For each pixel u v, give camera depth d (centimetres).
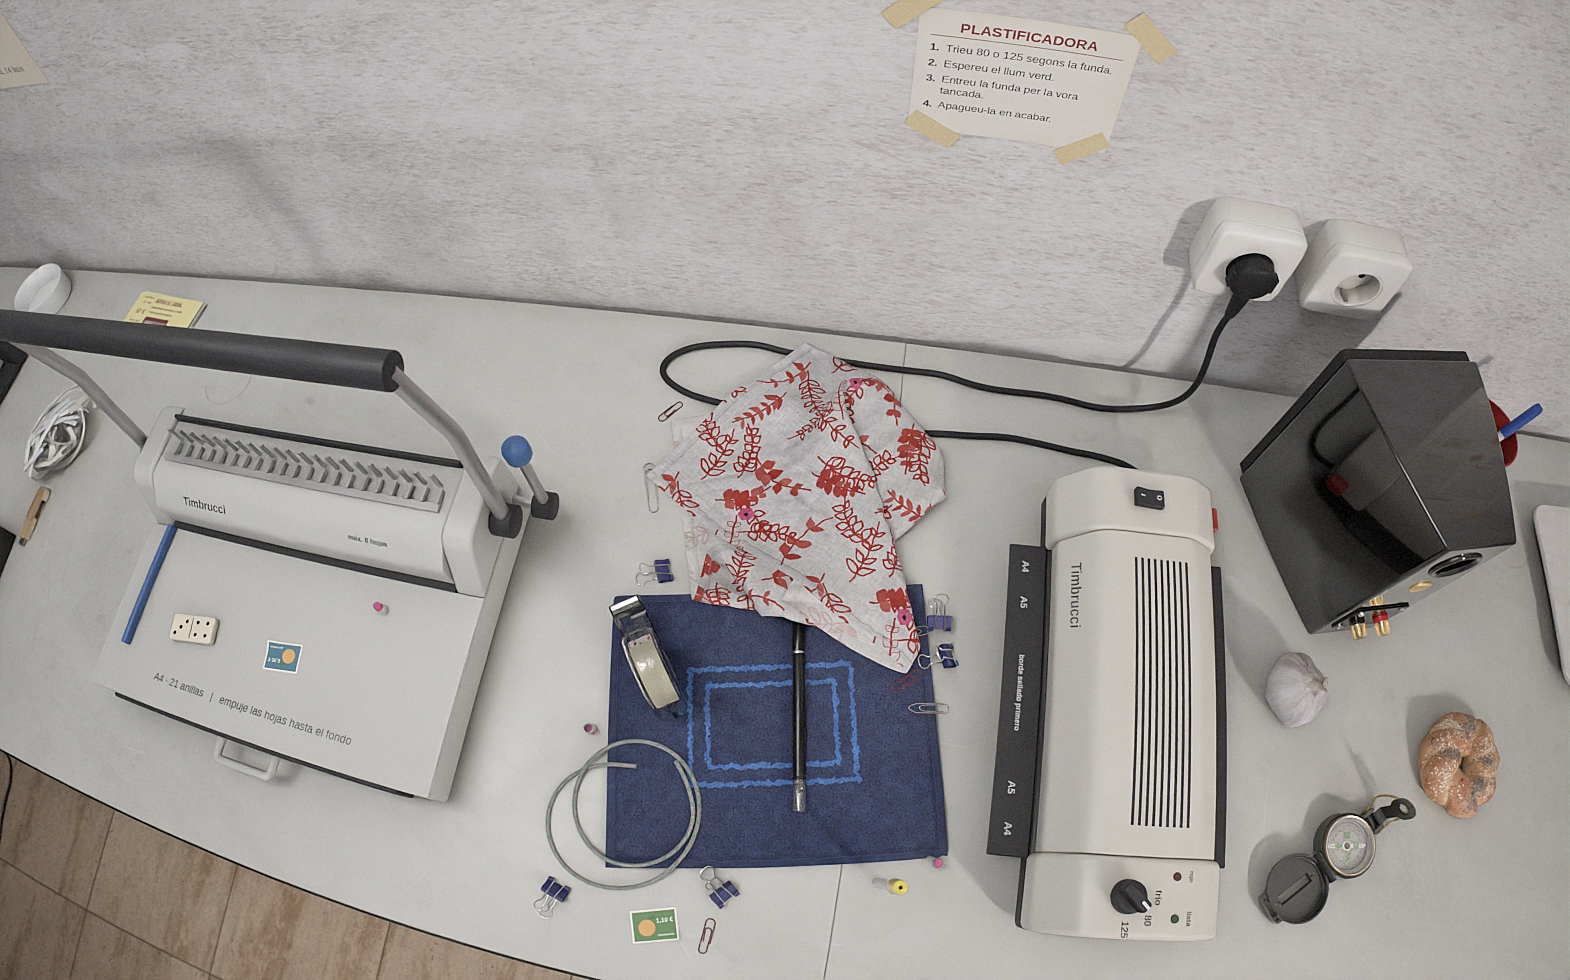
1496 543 46.5
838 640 64.9
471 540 61.3
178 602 64.6
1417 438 50.9
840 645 65.9
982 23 50.0
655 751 62.1
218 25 57.5
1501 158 47.2
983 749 61.5
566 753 62.6
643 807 60.0
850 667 65.0
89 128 69.9
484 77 60.6
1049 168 59.8
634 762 61.7
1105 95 52.8
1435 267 58.0
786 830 58.8
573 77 59.7
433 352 82.8
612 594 69.3
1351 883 53.1
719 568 69.9
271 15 56.5
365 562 64.9
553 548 71.5
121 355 47.1
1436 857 53.0
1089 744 53.7
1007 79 53.5
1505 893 50.3
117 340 46.4
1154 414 75.7
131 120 68.5
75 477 77.2
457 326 84.4
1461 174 49.6
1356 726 59.5
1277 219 56.7
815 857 57.6
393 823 59.8
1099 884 48.2
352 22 56.7
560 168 68.7
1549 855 51.1
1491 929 49.0
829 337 81.5
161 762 61.8
